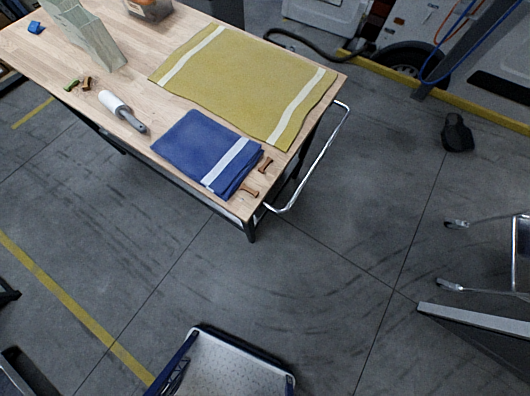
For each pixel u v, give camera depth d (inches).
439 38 68.07
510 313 48.82
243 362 39.50
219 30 33.98
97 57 29.60
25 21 35.11
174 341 46.73
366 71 78.24
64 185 60.83
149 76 30.10
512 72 61.84
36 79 30.15
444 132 64.70
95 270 52.23
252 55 31.85
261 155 25.46
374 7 70.88
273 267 52.53
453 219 53.29
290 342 46.68
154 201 59.03
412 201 59.10
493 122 69.40
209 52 32.09
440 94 71.74
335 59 78.57
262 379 38.55
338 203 58.86
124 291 50.47
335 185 60.91
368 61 76.85
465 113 70.86
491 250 54.12
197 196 47.00
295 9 85.35
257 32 86.60
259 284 51.08
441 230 56.04
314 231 55.91
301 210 58.08
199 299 49.85
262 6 93.30
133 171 62.55
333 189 60.44
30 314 48.66
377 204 58.76
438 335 47.19
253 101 28.46
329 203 58.85
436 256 53.56
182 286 50.90
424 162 63.79
